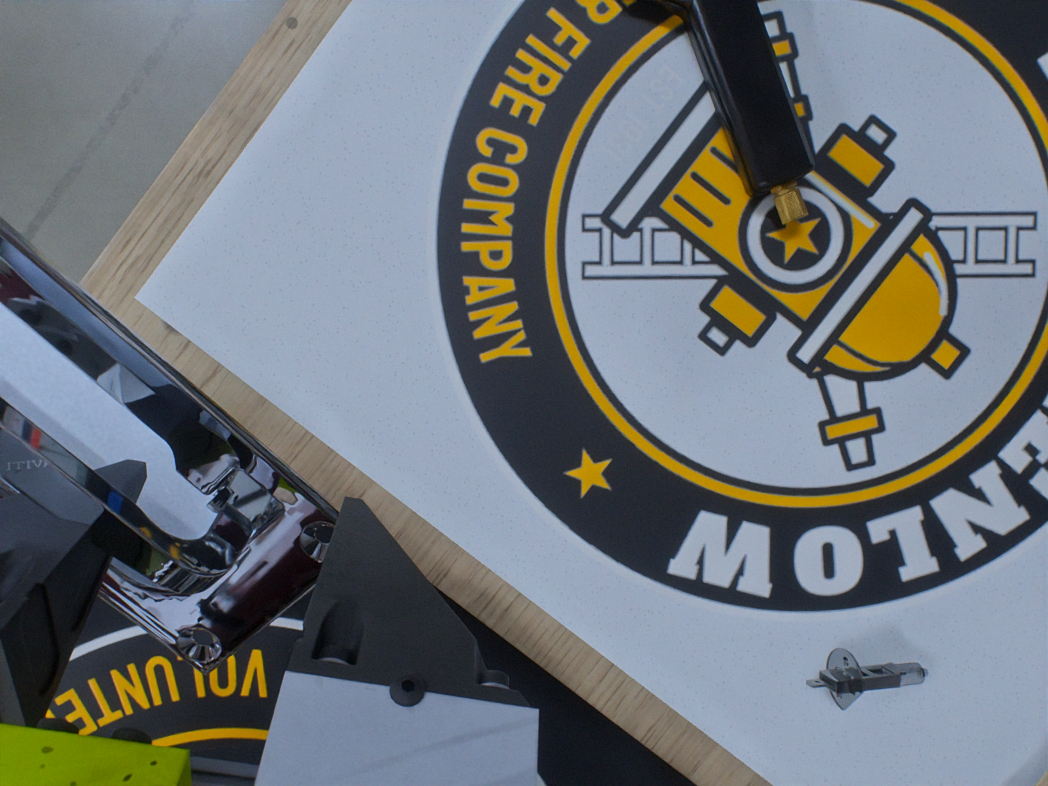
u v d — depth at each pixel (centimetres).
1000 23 34.7
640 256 35.2
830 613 36.2
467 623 36.3
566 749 36.6
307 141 35.1
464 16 34.7
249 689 36.5
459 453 35.9
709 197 35.1
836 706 36.4
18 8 122.9
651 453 35.8
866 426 35.6
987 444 35.7
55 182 124.4
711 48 32.7
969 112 34.9
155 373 19.4
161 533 18.0
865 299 35.4
